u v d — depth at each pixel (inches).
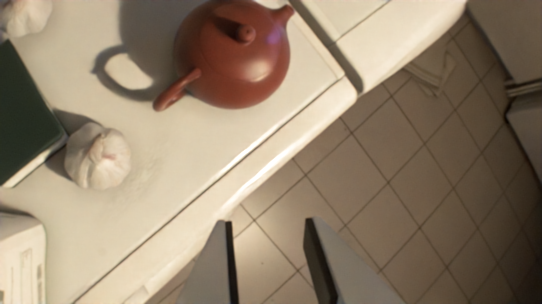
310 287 49.87
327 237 4.43
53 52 12.57
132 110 13.26
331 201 51.52
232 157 14.11
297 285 49.41
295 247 49.72
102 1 13.17
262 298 48.03
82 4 12.95
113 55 13.18
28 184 12.04
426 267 55.08
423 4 17.13
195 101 13.89
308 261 4.65
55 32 12.62
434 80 56.34
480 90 60.68
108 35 13.17
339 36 15.65
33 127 11.16
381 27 16.30
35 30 11.66
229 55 11.73
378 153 53.99
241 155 14.24
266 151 14.51
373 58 16.04
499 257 59.65
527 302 61.58
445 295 55.85
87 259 12.43
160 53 13.66
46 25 12.53
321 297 4.03
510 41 55.06
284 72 12.90
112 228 12.77
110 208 12.81
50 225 12.16
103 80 13.04
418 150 55.96
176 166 13.55
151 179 13.28
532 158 60.22
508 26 53.56
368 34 16.08
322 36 15.94
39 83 12.37
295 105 14.92
